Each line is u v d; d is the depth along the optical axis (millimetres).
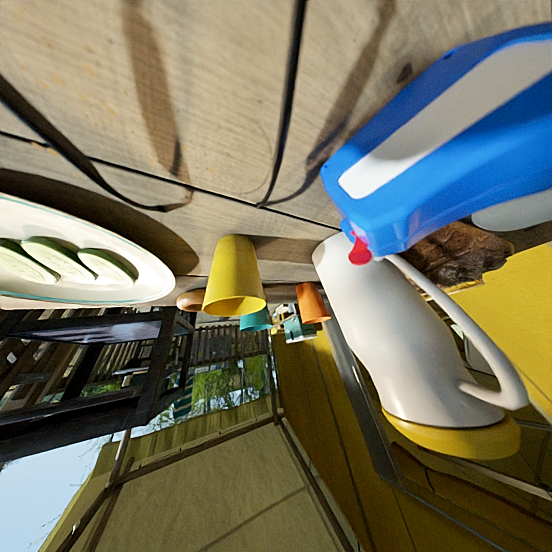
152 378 575
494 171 66
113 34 71
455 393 114
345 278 189
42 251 156
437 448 110
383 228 84
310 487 2057
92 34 70
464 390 112
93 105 88
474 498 944
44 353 889
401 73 96
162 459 2232
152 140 105
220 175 132
